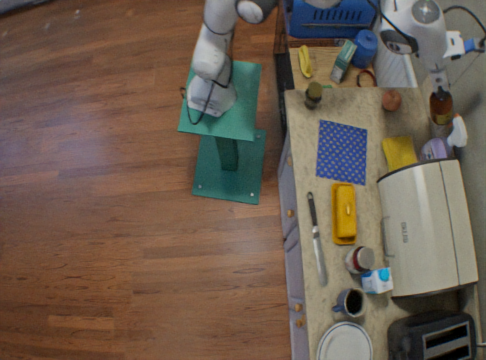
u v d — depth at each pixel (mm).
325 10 1485
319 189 1126
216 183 2068
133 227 2001
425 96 1203
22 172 2090
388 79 1568
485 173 893
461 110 999
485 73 847
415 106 1220
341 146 1166
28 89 2277
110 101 2236
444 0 1005
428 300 1022
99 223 2003
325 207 1109
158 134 2167
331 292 1035
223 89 1253
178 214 2026
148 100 2235
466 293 971
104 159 2119
